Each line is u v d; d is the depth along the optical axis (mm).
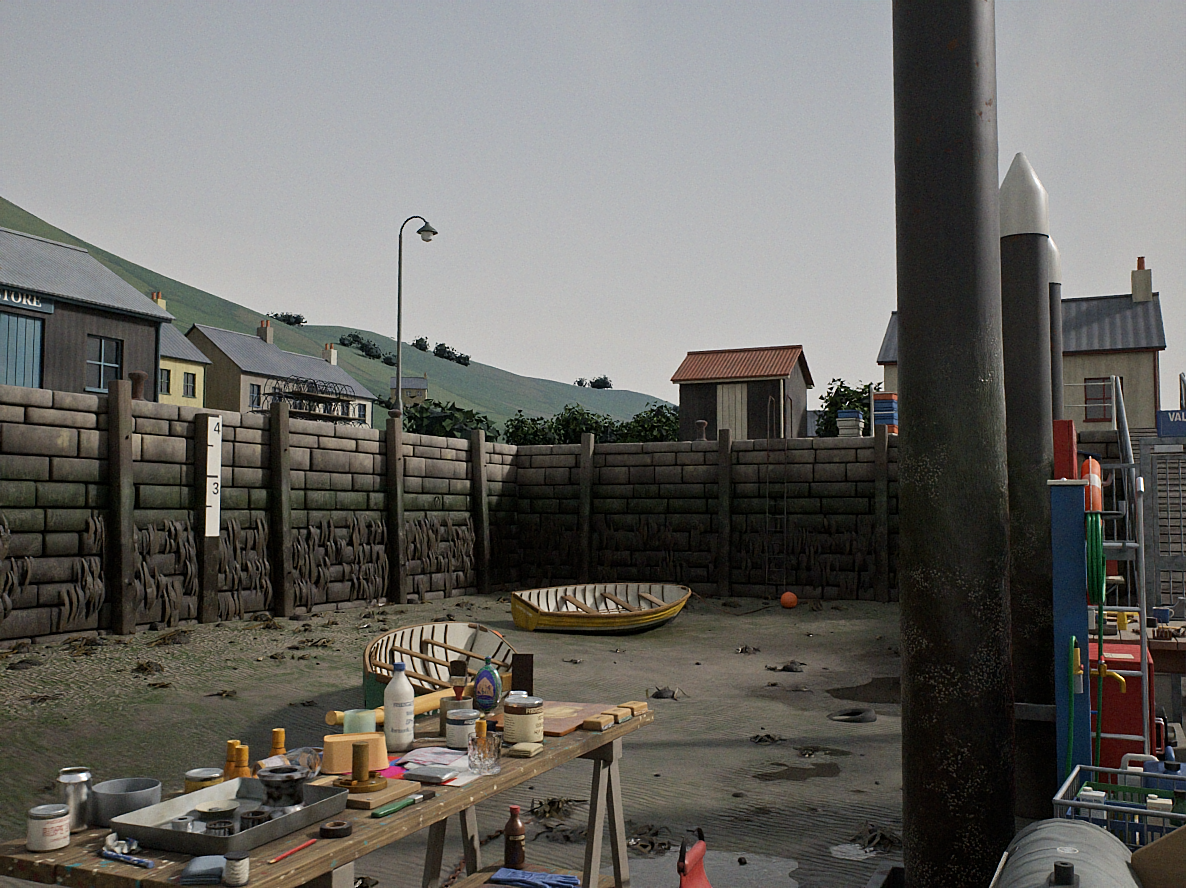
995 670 4212
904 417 4414
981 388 4277
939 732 4215
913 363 4377
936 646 4244
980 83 4366
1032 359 9086
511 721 3103
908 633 4352
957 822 4168
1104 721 4672
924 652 4274
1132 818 3583
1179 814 3283
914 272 4391
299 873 2051
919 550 4303
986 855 4153
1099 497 4785
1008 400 9172
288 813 2237
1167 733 5405
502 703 3810
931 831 4217
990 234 4347
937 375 4300
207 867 1965
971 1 4376
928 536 4281
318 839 2213
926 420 4317
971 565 4217
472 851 3706
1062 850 2695
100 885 2007
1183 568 9593
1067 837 2804
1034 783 8869
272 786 2344
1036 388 9071
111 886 1996
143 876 1986
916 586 4321
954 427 4260
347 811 2422
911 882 4295
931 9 4396
